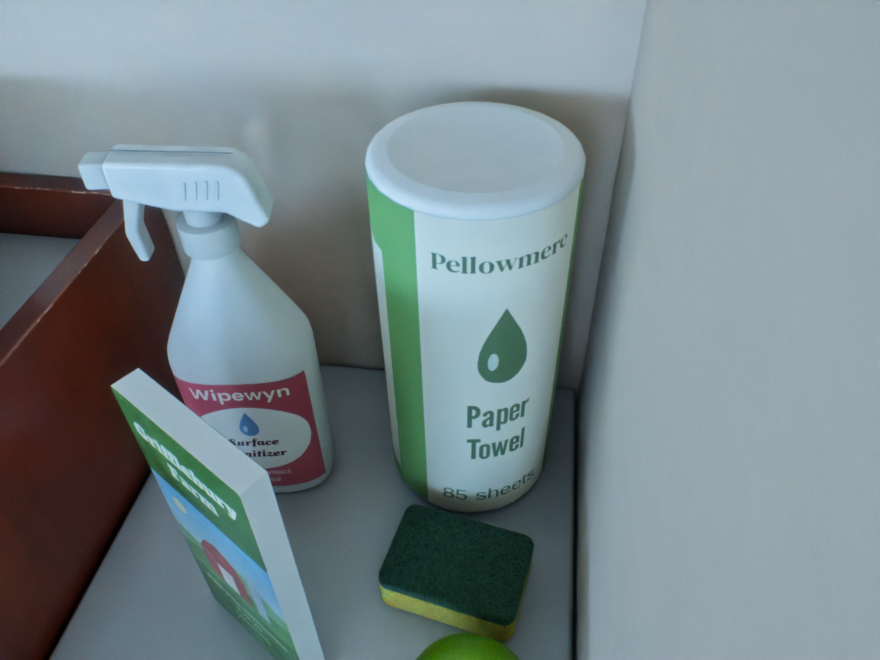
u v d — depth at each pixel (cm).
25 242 57.1
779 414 14.3
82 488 49.5
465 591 46.3
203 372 46.0
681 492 22.0
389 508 54.7
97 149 53.9
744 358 16.9
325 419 53.5
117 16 46.6
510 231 36.4
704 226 22.1
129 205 40.0
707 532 18.7
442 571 47.4
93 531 51.2
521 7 42.5
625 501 32.6
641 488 28.8
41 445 44.8
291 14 44.8
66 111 52.1
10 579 43.1
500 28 43.5
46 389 44.8
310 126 50.0
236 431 50.0
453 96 46.9
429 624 48.0
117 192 38.8
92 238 49.7
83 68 49.5
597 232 52.5
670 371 25.2
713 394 19.3
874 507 10.3
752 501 15.5
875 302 10.8
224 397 47.5
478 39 44.2
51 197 55.1
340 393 63.5
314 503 55.1
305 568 51.1
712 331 20.0
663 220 29.3
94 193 54.2
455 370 43.2
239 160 39.1
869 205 11.3
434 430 47.9
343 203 54.0
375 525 53.6
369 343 64.0
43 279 53.6
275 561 34.4
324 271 58.9
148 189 38.7
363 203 53.8
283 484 54.5
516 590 46.3
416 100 47.5
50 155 55.0
